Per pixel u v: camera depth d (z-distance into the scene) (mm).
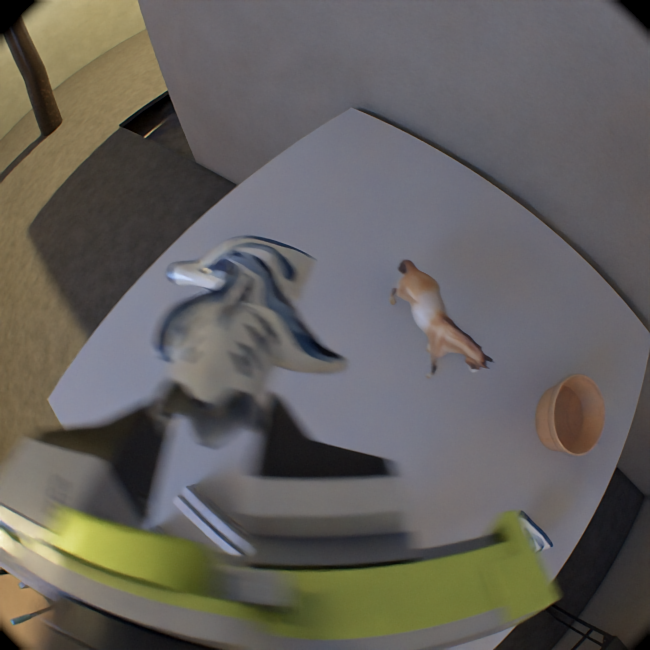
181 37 828
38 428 1271
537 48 341
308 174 680
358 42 587
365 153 705
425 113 683
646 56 163
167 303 581
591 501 445
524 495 464
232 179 1718
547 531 435
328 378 537
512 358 546
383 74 645
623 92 273
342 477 77
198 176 1779
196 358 113
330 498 68
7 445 1214
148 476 95
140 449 92
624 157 383
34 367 1384
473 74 499
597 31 208
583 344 554
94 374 534
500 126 572
